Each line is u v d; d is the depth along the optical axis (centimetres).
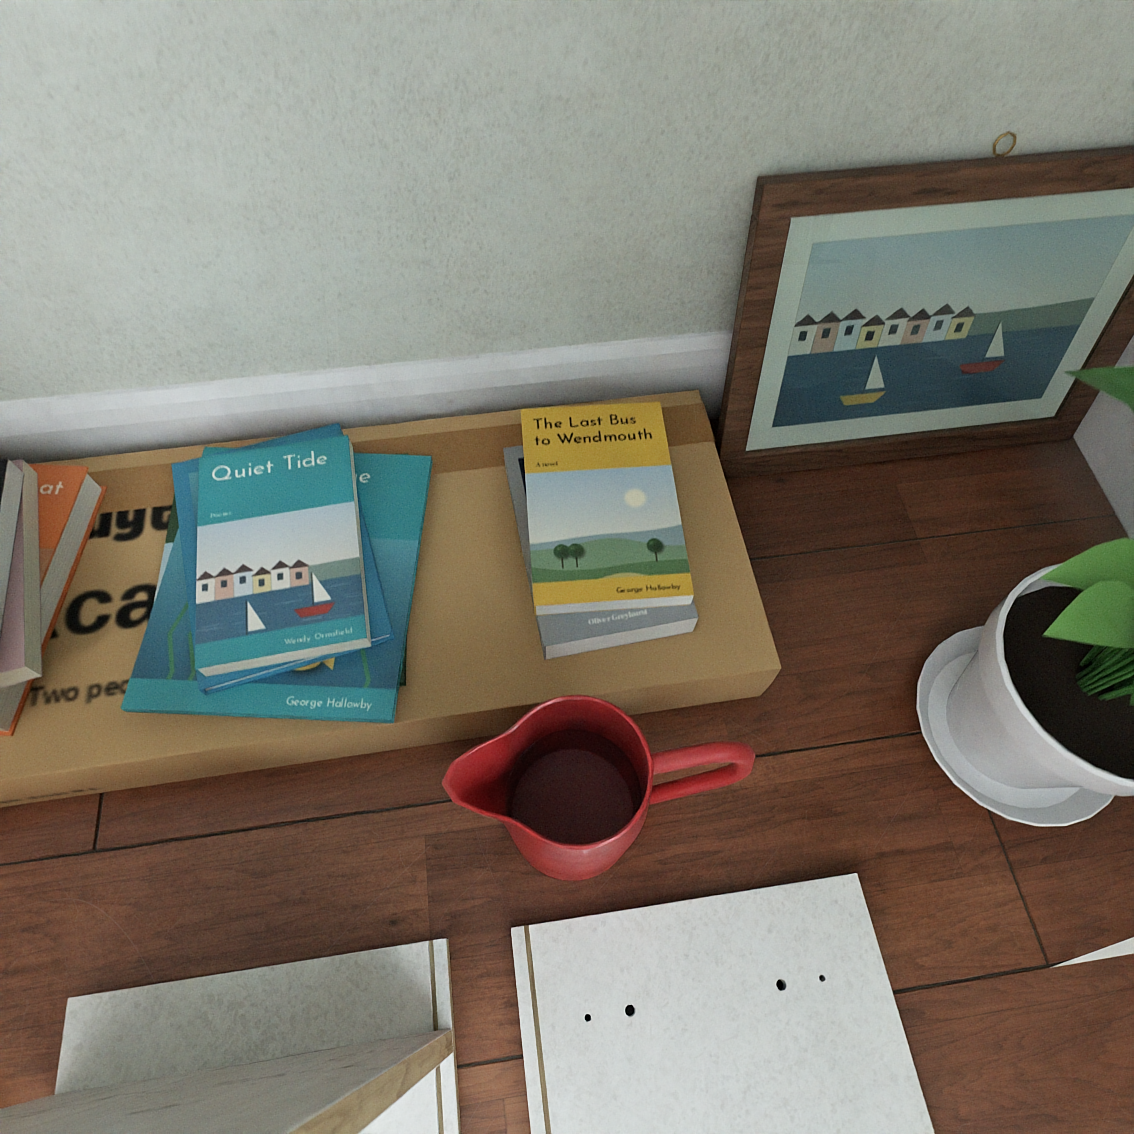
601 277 66.2
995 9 50.9
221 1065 54.6
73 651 62.7
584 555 62.1
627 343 73.3
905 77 54.2
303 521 63.0
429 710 60.8
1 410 68.9
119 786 63.7
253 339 66.8
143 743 59.3
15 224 54.4
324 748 62.8
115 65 46.4
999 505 79.4
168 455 71.9
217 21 45.1
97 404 69.8
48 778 59.0
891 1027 56.2
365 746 64.2
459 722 62.4
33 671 57.2
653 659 63.1
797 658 71.2
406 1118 53.3
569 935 58.8
